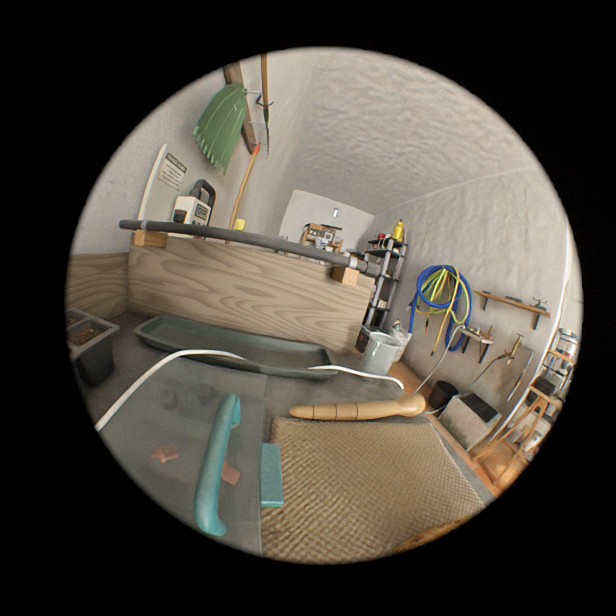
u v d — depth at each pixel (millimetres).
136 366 125
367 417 169
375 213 4004
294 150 1708
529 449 361
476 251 1438
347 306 311
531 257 791
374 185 2631
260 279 266
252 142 567
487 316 1253
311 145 1838
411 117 905
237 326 278
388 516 62
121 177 115
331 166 2348
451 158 1216
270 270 266
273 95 471
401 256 2709
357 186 2864
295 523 54
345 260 231
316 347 305
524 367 763
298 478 92
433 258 2125
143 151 130
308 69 513
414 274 2497
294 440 130
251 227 1272
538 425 571
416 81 469
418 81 461
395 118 999
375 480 97
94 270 112
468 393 1166
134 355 137
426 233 2298
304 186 3383
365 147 1654
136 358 136
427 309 2132
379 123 1148
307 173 2736
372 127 1246
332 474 100
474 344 1345
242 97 261
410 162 1648
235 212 668
